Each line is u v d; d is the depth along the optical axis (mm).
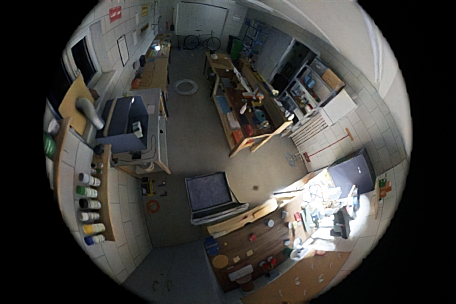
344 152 1707
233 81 2047
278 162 2491
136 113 1152
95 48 555
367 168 960
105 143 724
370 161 1126
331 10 296
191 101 2688
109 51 734
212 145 2257
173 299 202
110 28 580
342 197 1324
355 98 1365
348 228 556
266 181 2172
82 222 245
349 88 1434
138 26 1336
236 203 1533
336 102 1592
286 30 2346
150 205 1391
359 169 1092
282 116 1432
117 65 994
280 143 2810
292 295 243
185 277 479
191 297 255
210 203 1680
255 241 852
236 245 800
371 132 1145
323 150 2185
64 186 209
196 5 2907
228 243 798
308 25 1205
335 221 685
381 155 942
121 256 426
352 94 1326
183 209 1537
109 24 525
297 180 2381
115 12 502
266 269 688
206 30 4050
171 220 1393
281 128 1558
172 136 2105
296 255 714
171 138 2078
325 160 2143
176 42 4090
